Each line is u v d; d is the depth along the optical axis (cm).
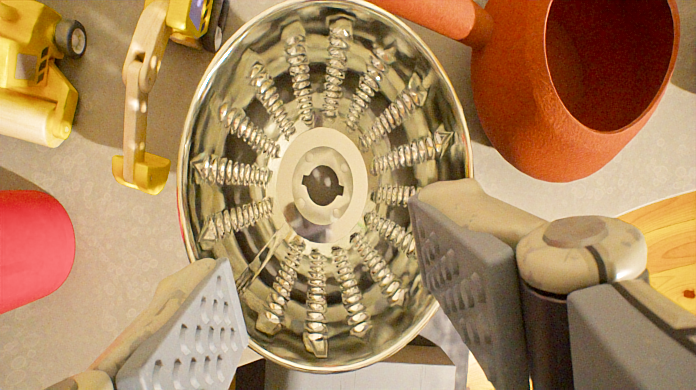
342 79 17.8
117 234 22.7
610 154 19.1
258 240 18.3
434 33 24.1
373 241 20.2
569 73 24.4
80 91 22.4
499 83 19.6
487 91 20.3
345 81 17.9
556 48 24.3
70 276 22.5
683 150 25.6
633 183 25.4
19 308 22.3
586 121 23.9
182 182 12.8
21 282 18.6
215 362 6.1
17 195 20.0
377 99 17.9
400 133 17.9
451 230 5.2
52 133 21.0
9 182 22.2
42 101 21.0
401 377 81.2
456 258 5.2
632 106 21.4
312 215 23.0
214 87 13.4
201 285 6.3
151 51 17.5
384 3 18.2
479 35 19.8
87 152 22.5
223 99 14.3
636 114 20.4
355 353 13.8
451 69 24.2
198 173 13.9
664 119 25.5
